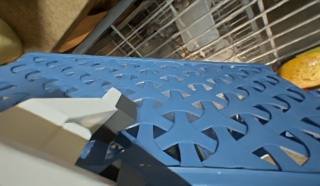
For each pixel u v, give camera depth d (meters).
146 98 0.084
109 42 0.558
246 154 0.056
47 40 0.226
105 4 0.654
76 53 0.283
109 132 0.051
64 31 0.213
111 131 0.051
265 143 0.061
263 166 0.053
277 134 0.065
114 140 0.058
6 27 0.214
